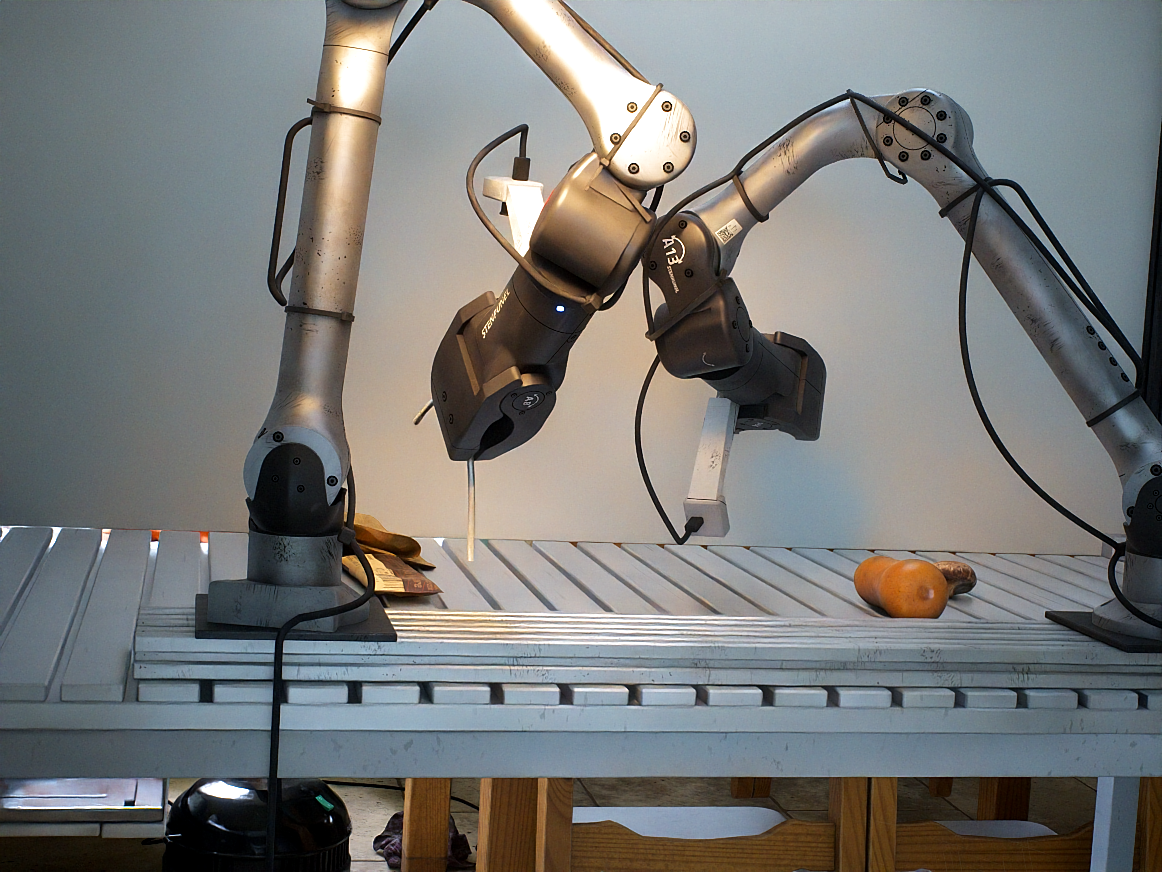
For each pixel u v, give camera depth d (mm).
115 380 1809
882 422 1986
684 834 2514
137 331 1809
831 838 2218
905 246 1972
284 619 1198
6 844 3385
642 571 1753
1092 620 1405
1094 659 1326
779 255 1943
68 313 1793
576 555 1830
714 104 1912
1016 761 1318
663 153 1208
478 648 1227
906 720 1286
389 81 1838
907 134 1419
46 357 1793
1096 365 1388
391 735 1218
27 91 1765
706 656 1262
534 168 1878
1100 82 2002
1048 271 1408
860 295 1966
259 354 1836
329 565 1233
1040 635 1370
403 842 3119
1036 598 1731
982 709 1299
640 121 1205
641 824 2548
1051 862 2271
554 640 1241
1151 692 1332
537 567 1739
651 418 1930
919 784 4186
